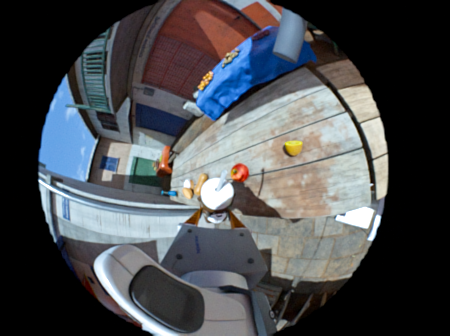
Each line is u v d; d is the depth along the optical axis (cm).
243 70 80.5
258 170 32.8
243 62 70.8
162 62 147.7
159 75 185.3
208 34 85.4
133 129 392.8
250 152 36.7
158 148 623.1
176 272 5.4
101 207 58.6
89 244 32.4
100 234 50.7
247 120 40.1
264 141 32.9
